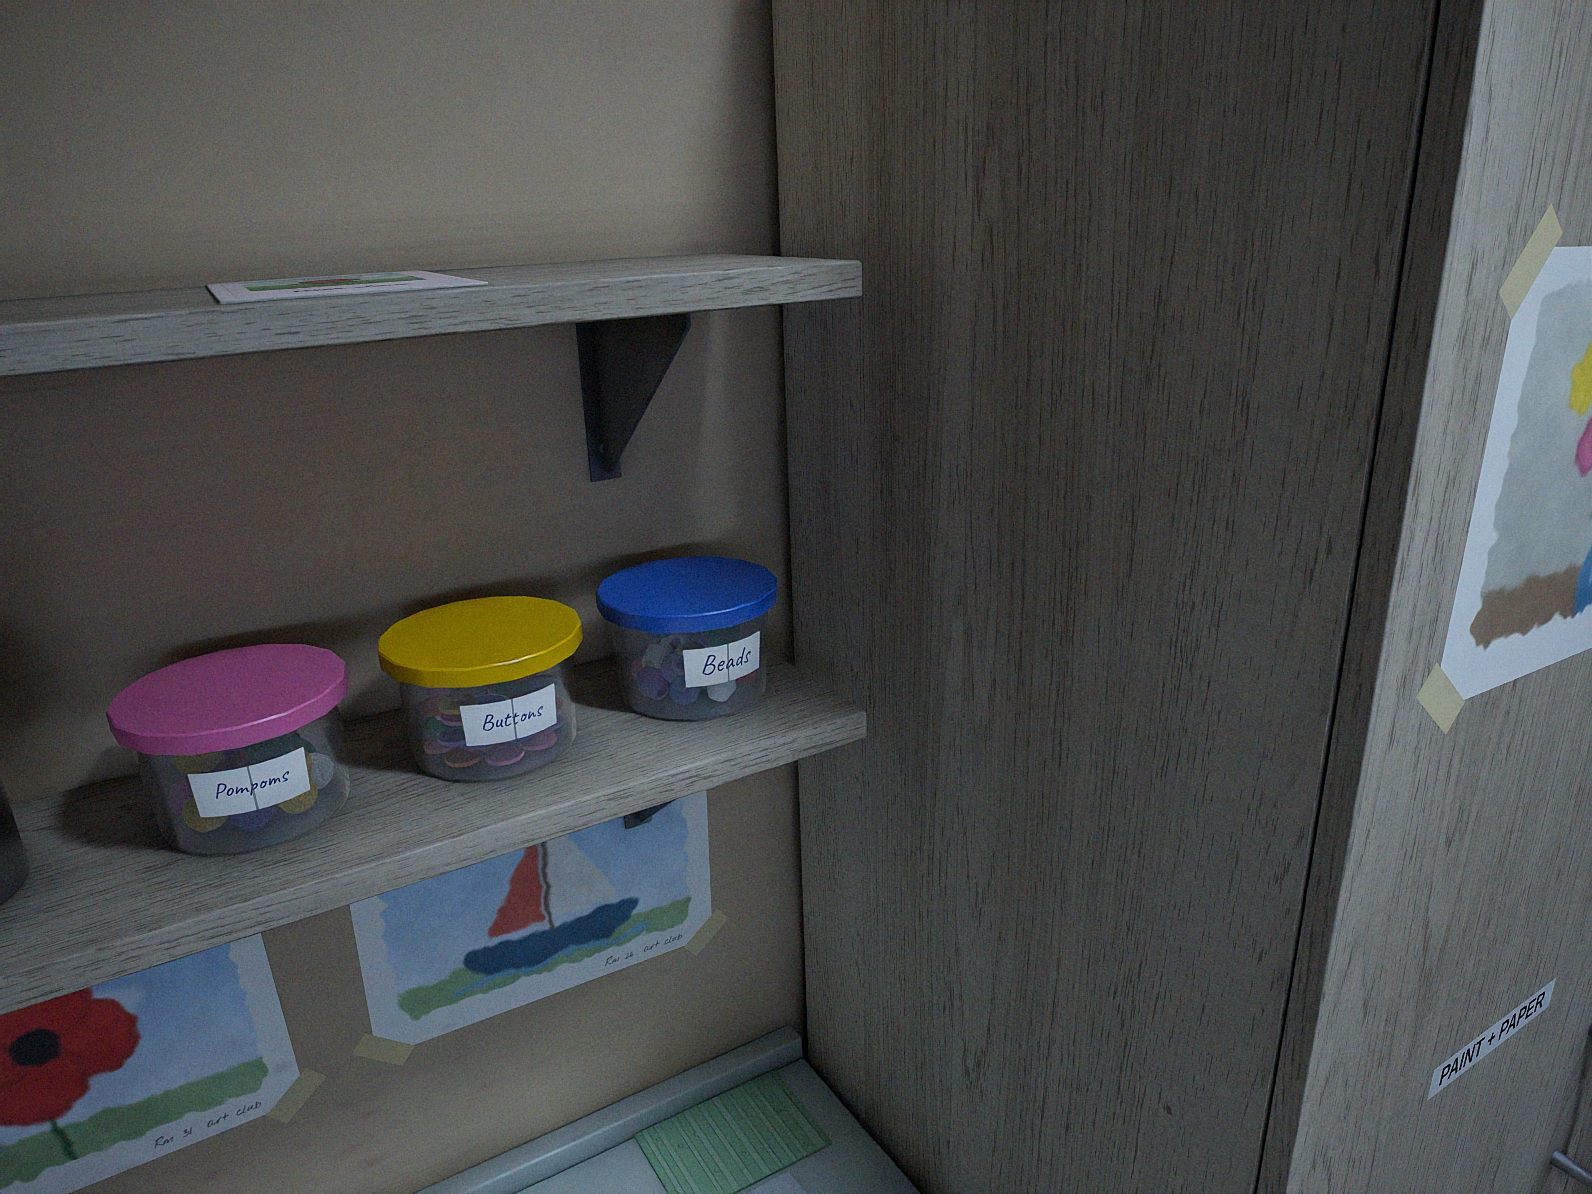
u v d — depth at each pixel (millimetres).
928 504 729
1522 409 478
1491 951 640
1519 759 583
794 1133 989
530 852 884
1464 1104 692
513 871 880
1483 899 611
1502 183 422
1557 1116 808
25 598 651
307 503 720
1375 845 522
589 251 771
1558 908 680
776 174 829
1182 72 496
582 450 811
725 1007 1045
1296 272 469
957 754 760
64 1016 729
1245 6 463
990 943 773
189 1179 809
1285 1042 565
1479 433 465
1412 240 426
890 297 717
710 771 707
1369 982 563
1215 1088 613
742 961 1039
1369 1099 607
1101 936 670
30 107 587
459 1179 928
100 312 487
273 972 799
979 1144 843
